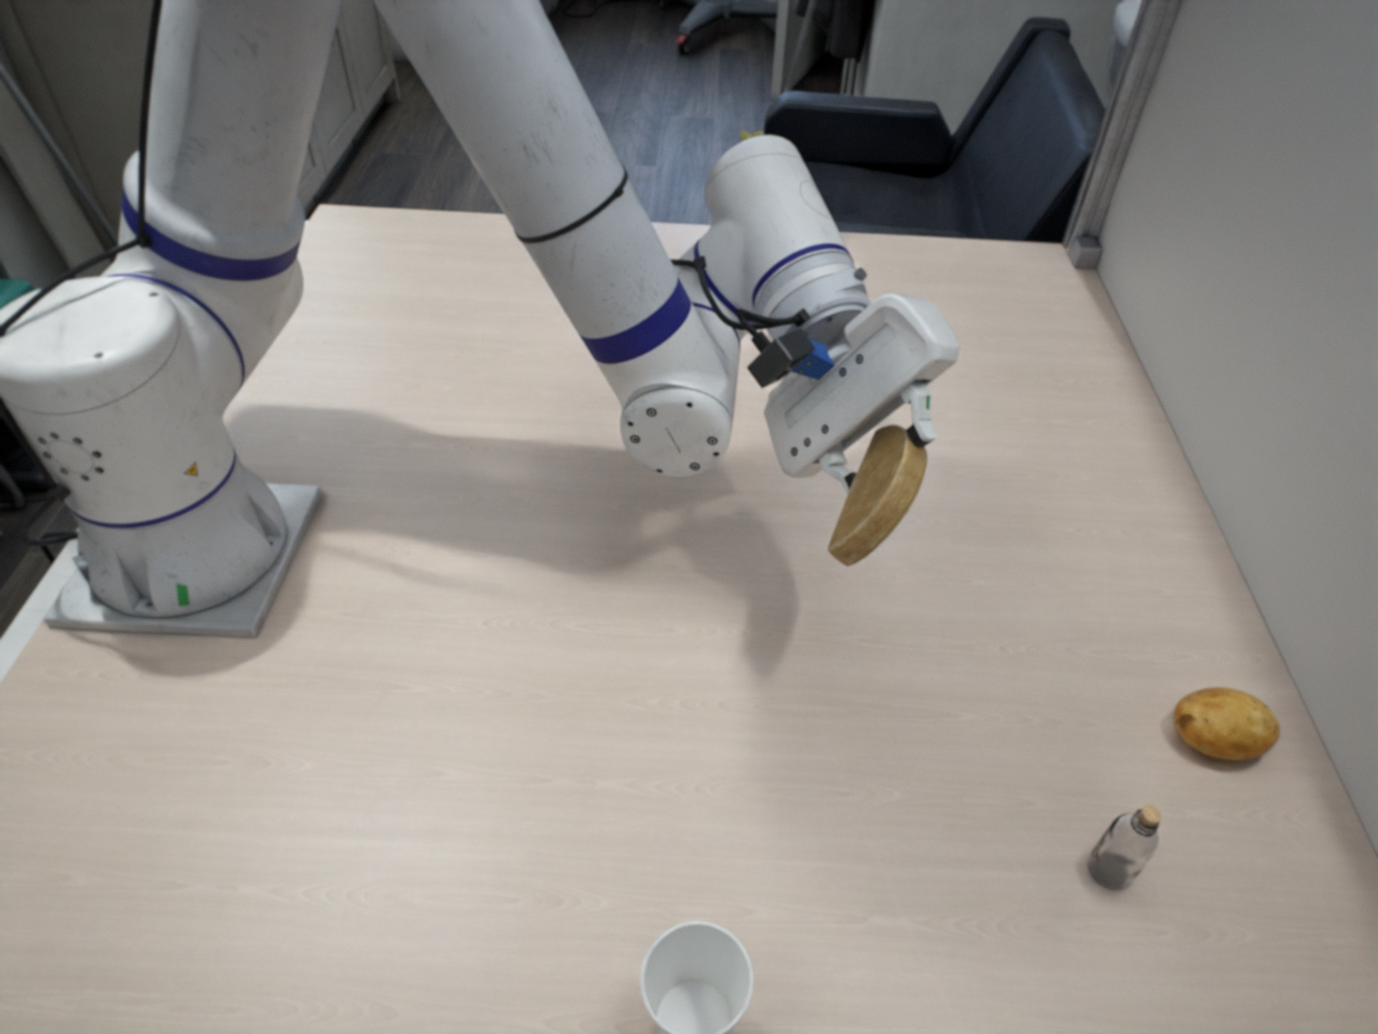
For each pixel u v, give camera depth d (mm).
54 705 905
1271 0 1084
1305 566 972
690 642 987
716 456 840
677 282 784
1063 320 1440
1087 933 792
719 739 908
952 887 815
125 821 827
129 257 906
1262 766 911
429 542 1071
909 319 774
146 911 774
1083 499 1163
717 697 941
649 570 1055
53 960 745
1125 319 1429
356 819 837
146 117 775
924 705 944
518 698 931
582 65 3996
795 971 762
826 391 852
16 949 750
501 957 760
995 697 954
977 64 2970
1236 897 819
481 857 817
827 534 1104
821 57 4169
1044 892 815
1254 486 1070
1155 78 1369
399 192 3162
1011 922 796
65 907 774
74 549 1047
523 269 1480
